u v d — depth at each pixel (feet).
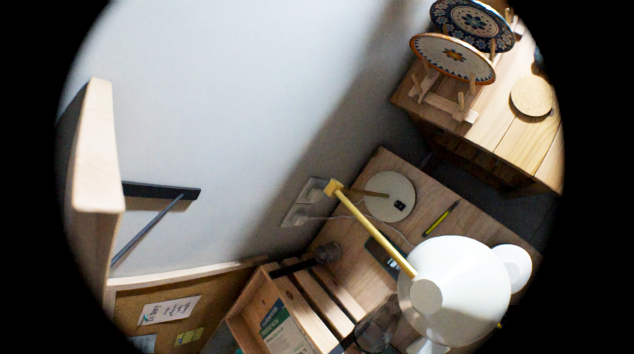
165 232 1.233
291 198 1.892
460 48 1.204
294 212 1.995
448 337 0.675
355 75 1.546
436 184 1.939
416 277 0.765
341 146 1.946
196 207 1.287
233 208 1.498
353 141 2.031
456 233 1.773
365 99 1.785
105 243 0.317
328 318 1.770
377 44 1.511
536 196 3.042
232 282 1.974
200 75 0.912
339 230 2.420
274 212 1.843
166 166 1.032
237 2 0.838
